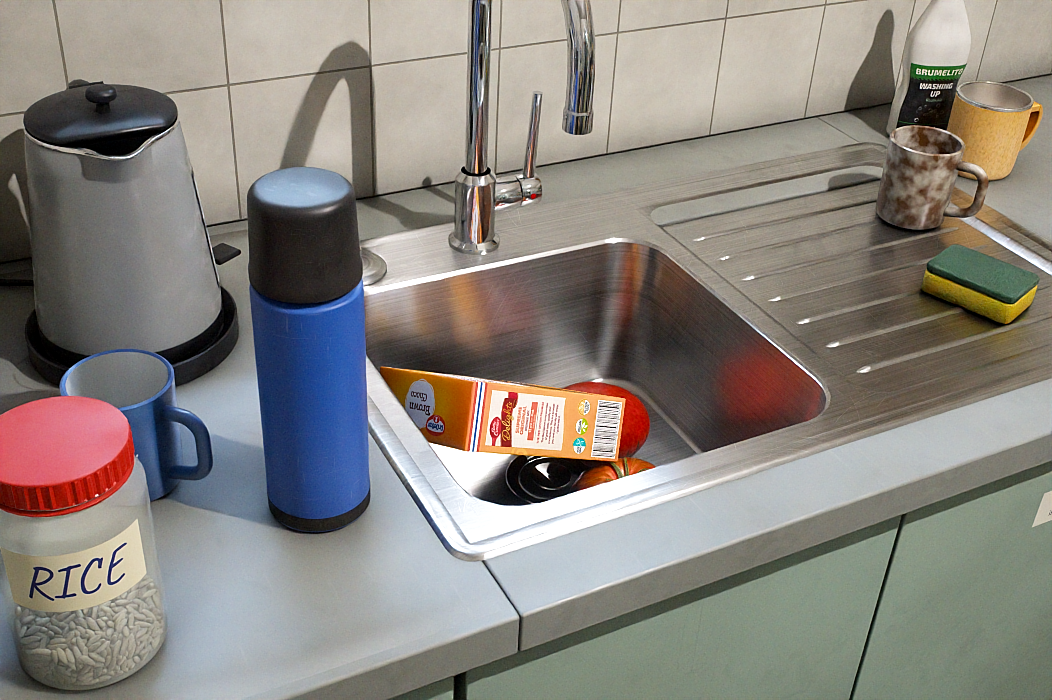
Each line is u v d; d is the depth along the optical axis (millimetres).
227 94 1221
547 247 1277
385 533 907
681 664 1004
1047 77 1775
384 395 1047
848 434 1029
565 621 871
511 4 1317
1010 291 1191
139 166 952
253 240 786
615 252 1307
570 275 1295
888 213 1361
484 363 1295
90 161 939
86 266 983
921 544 1084
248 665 797
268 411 854
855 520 980
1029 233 1353
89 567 718
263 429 874
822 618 1071
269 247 777
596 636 929
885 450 1020
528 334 1305
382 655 810
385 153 1340
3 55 1105
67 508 699
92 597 730
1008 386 1102
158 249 994
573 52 984
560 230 1310
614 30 1396
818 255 1304
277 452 869
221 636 817
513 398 1073
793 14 1506
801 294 1234
